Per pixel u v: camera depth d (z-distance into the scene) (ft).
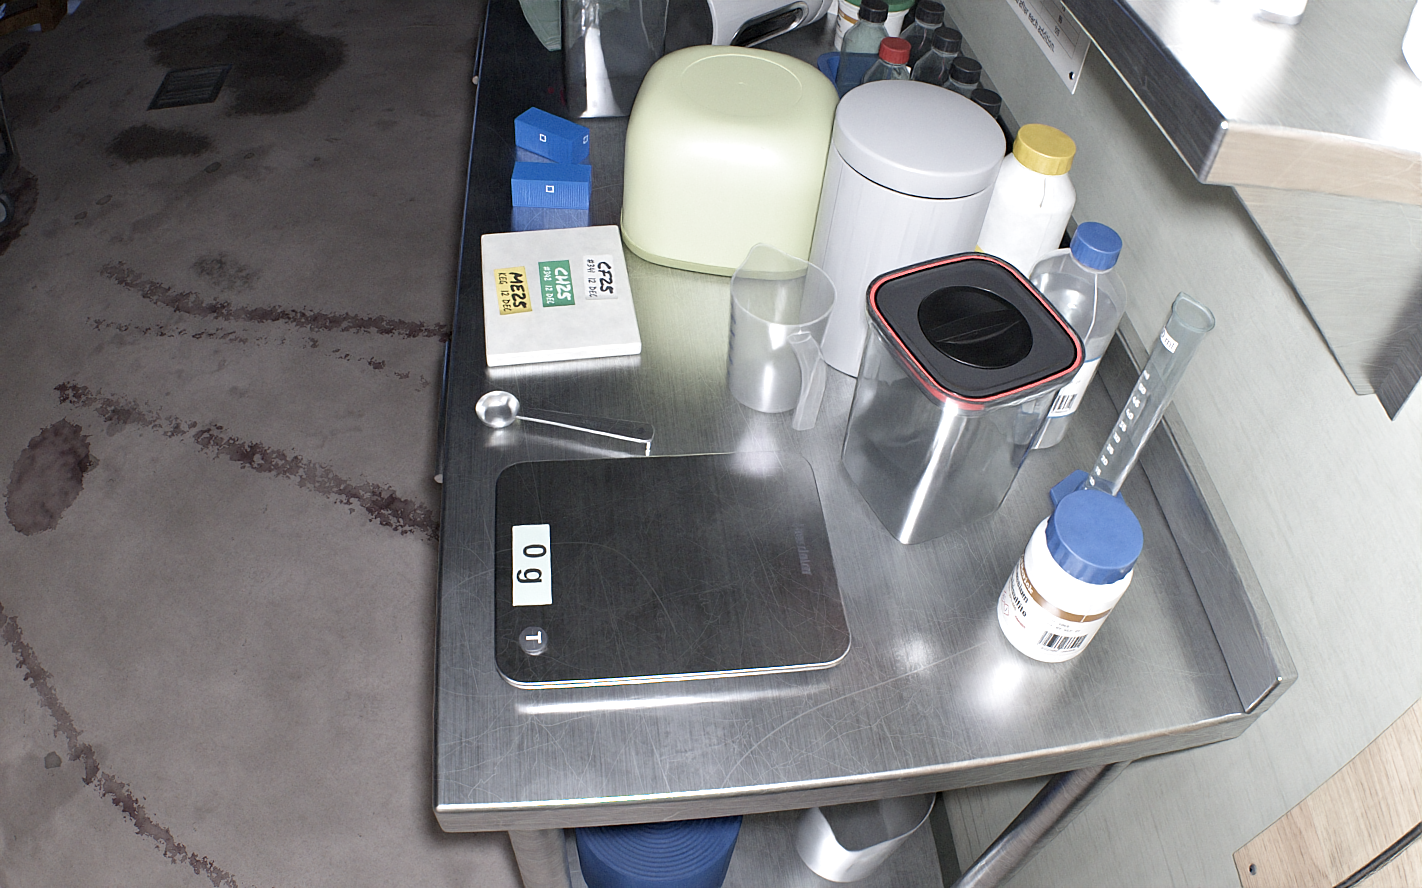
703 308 2.761
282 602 5.297
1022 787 3.562
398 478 5.935
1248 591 2.091
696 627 2.052
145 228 7.257
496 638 1.990
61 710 4.634
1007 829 3.012
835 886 3.903
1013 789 3.642
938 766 1.955
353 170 7.891
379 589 5.427
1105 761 2.085
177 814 4.404
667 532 2.199
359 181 7.798
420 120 8.427
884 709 2.029
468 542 2.202
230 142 8.073
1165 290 2.592
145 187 7.604
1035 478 2.471
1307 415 2.029
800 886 3.893
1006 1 3.424
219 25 9.502
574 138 3.076
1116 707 2.065
